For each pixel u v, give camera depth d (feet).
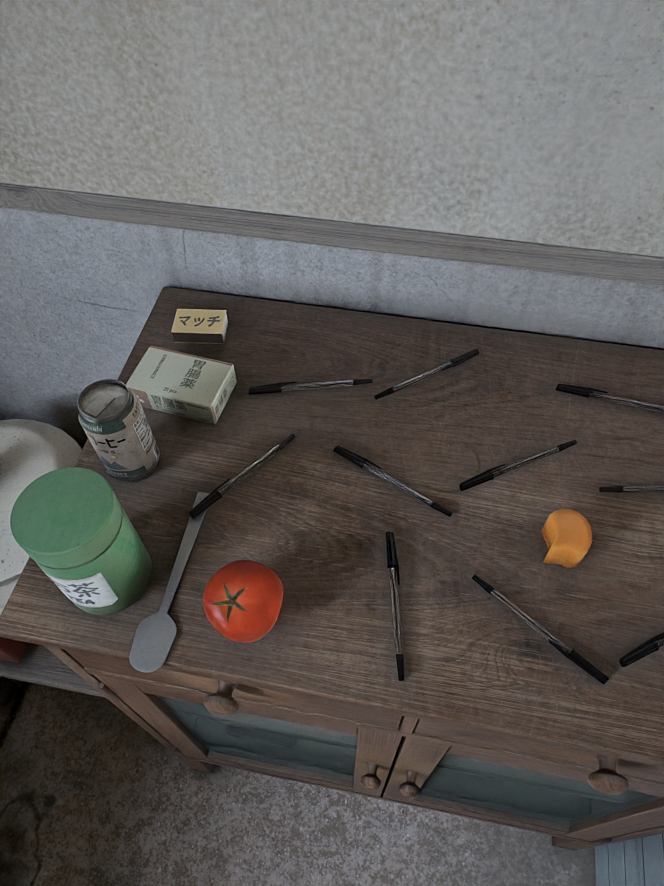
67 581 1.628
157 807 3.877
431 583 1.874
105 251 2.518
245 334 2.435
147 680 2.158
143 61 1.883
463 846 3.753
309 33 1.737
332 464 2.106
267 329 2.448
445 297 2.388
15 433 3.000
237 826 3.819
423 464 2.104
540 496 2.033
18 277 2.730
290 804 3.881
